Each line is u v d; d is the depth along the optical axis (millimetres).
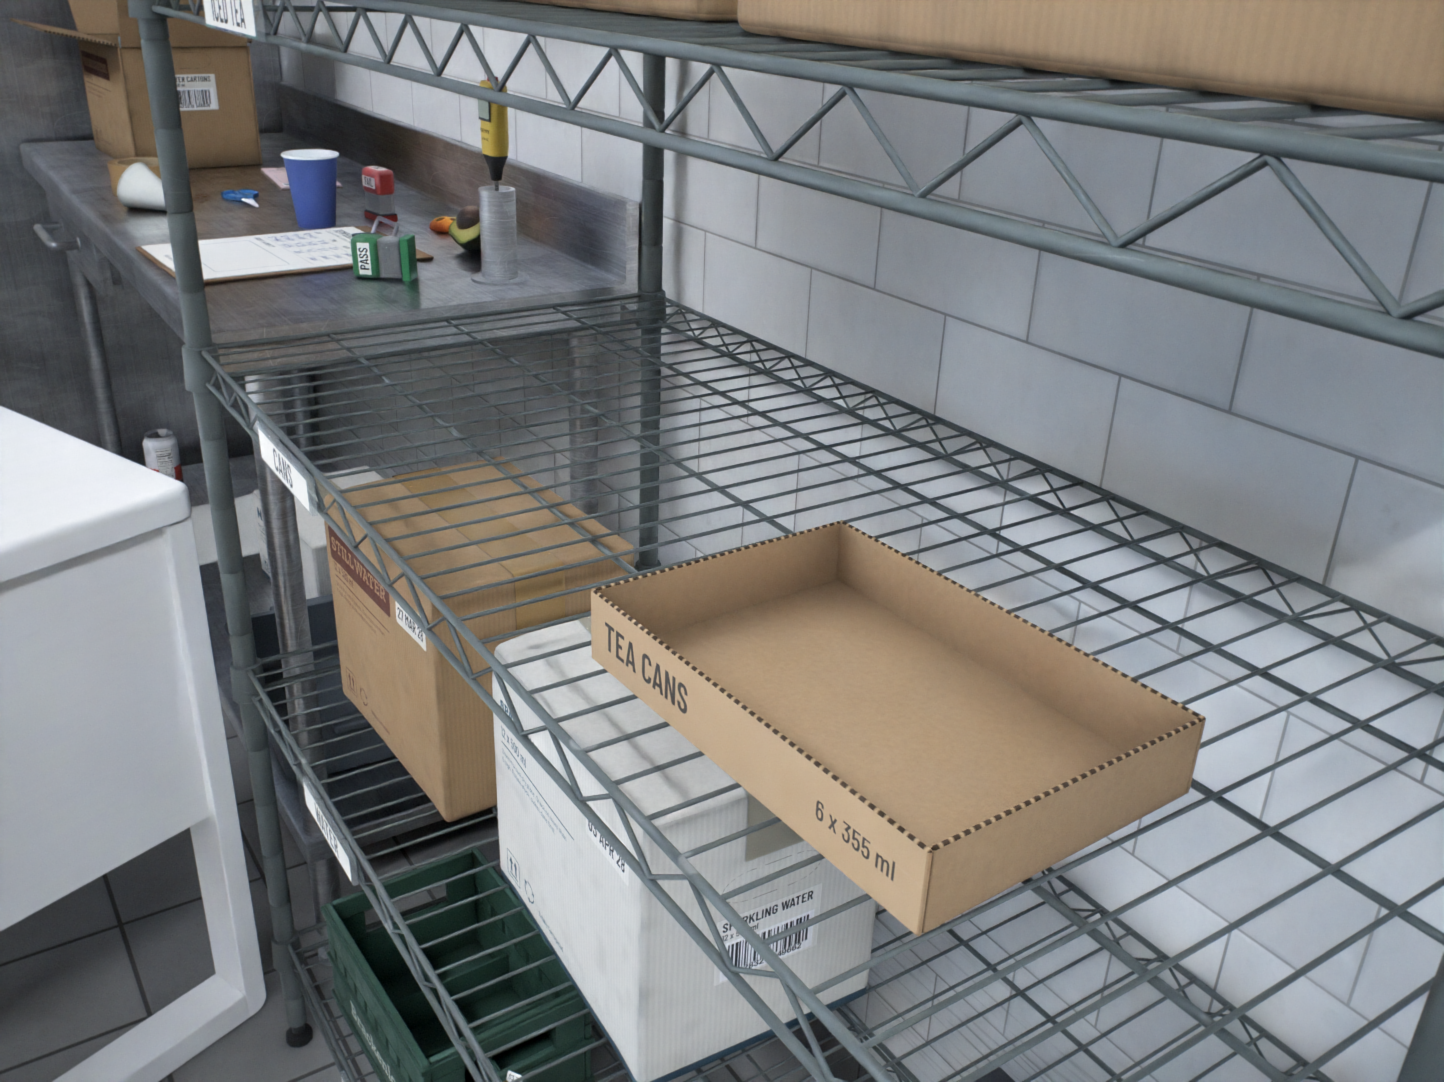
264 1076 1570
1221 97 333
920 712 674
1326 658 886
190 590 1394
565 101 507
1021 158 1023
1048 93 987
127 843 1433
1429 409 790
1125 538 975
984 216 329
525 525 1184
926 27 401
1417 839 857
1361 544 846
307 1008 1672
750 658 719
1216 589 911
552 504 918
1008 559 1132
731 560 753
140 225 1773
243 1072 1574
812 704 677
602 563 1137
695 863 817
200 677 1437
